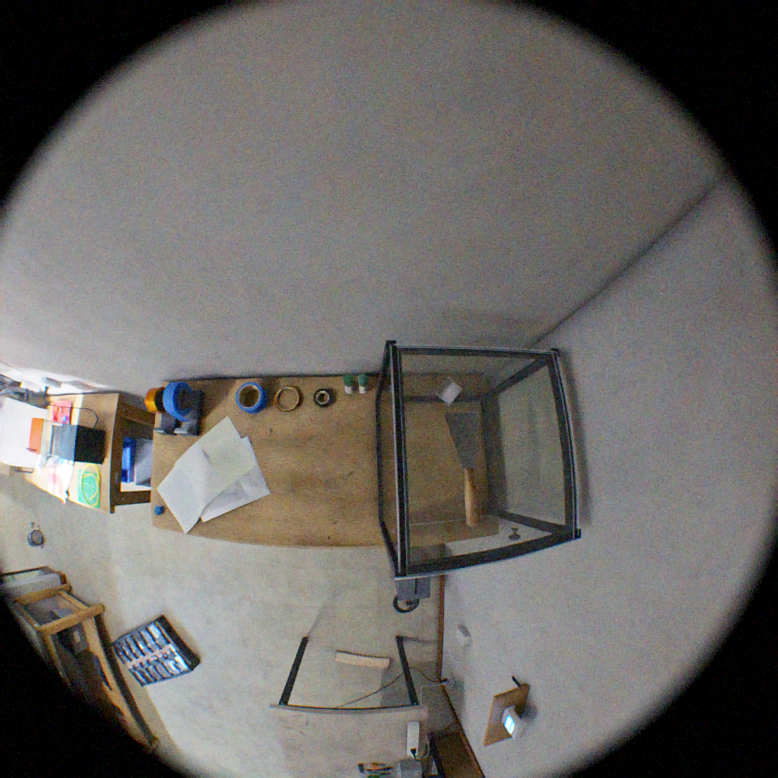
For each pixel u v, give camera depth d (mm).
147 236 256
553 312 517
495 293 469
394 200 278
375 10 57
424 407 886
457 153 206
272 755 837
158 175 175
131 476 1356
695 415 220
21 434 597
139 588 1261
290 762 471
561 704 287
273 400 860
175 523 716
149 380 841
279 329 587
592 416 472
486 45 80
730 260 116
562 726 231
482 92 130
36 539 1025
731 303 135
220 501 734
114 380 798
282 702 685
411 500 804
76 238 192
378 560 1532
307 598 1424
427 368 877
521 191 243
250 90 119
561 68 78
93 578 1179
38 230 131
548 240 317
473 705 702
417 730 595
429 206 286
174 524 714
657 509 274
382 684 1241
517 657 558
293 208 279
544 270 387
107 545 1313
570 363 543
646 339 317
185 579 1358
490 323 585
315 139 189
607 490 408
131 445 1395
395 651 1339
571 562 473
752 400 116
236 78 102
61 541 1196
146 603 1231
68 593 1024
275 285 432
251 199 252
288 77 115
